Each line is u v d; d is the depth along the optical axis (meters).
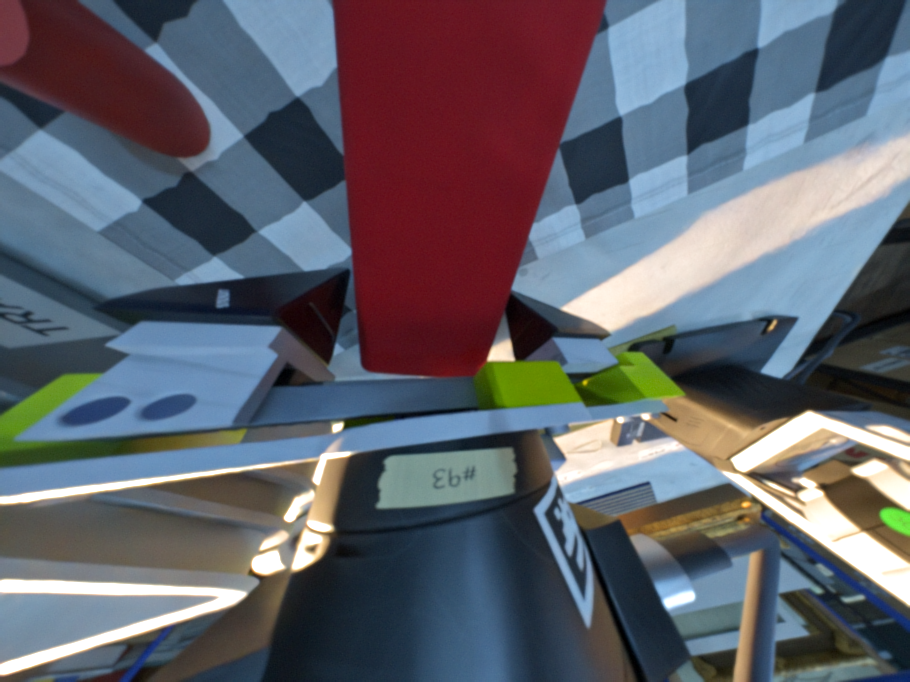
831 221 0.116
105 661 0.553
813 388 0.124
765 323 0.140
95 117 0.056
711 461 0.139
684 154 0.090
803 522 0.101
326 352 0.066
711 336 0.140
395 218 0.066
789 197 0.106
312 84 0.068
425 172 0.061
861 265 0.136
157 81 0.058
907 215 0.622
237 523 0.081
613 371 0.067
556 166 0.088
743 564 0.701
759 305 0.144
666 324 0.144
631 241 0.109
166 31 0.060
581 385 0.080
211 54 0.063
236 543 0.080
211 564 0.072
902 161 0.103
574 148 0.085
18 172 0.071
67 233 0.082
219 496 0.083
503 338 0.134
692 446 0.150
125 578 0.057
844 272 0.137
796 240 0.120
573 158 0.087
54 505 0.058
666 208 0.102
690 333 0.143
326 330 0.067
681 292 0.131
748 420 0.115
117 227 0.082
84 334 0.083
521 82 0.053
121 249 0.087
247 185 0.080
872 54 0.080
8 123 0.065
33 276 0.083
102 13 0.057
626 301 0.130
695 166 0.093
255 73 0.066
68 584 0.051
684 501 0.363
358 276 0.075
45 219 0.079
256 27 0.061
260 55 0.064
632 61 0.074
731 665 0.617
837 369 1.014
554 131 0.060
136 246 0.086
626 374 0.063
